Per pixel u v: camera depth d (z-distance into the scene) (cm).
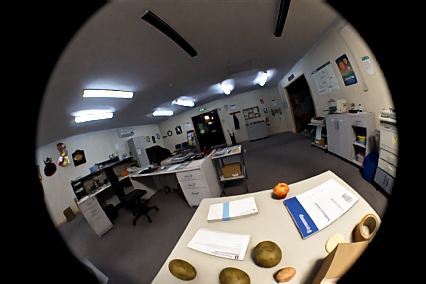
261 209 41.8
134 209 177.2
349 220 11.4
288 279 7.7
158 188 257.2
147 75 174.5
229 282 11.2
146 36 78.7
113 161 353.8
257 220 36.5
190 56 167.4
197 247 28.6
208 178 154.0
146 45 95.9
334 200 23.6
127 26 44.0
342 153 120.8
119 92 168.3
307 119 396.1
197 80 288.2
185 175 151.5
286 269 11.0
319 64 144.1
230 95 561.1
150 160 230.8
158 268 53.9
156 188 256.3
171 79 233.7
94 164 258.7
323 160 160.8
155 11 43.6
